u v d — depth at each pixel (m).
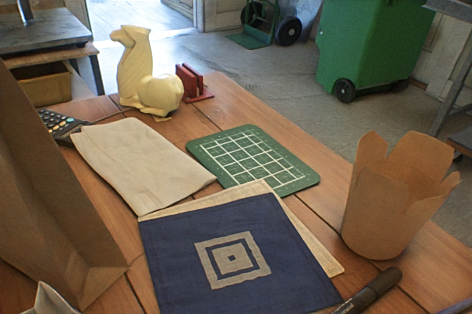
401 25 2.149
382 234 0.405
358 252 0.446
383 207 0.378
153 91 0.632
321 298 0.397
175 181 0.524
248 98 0.739
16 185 0.252
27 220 0.283
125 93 0.667
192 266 0.421
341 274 0.425
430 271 0.433
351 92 2.349
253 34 3.300
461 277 0.428
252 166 0.566
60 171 0.289
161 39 3.193
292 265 0.428
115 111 0.680
